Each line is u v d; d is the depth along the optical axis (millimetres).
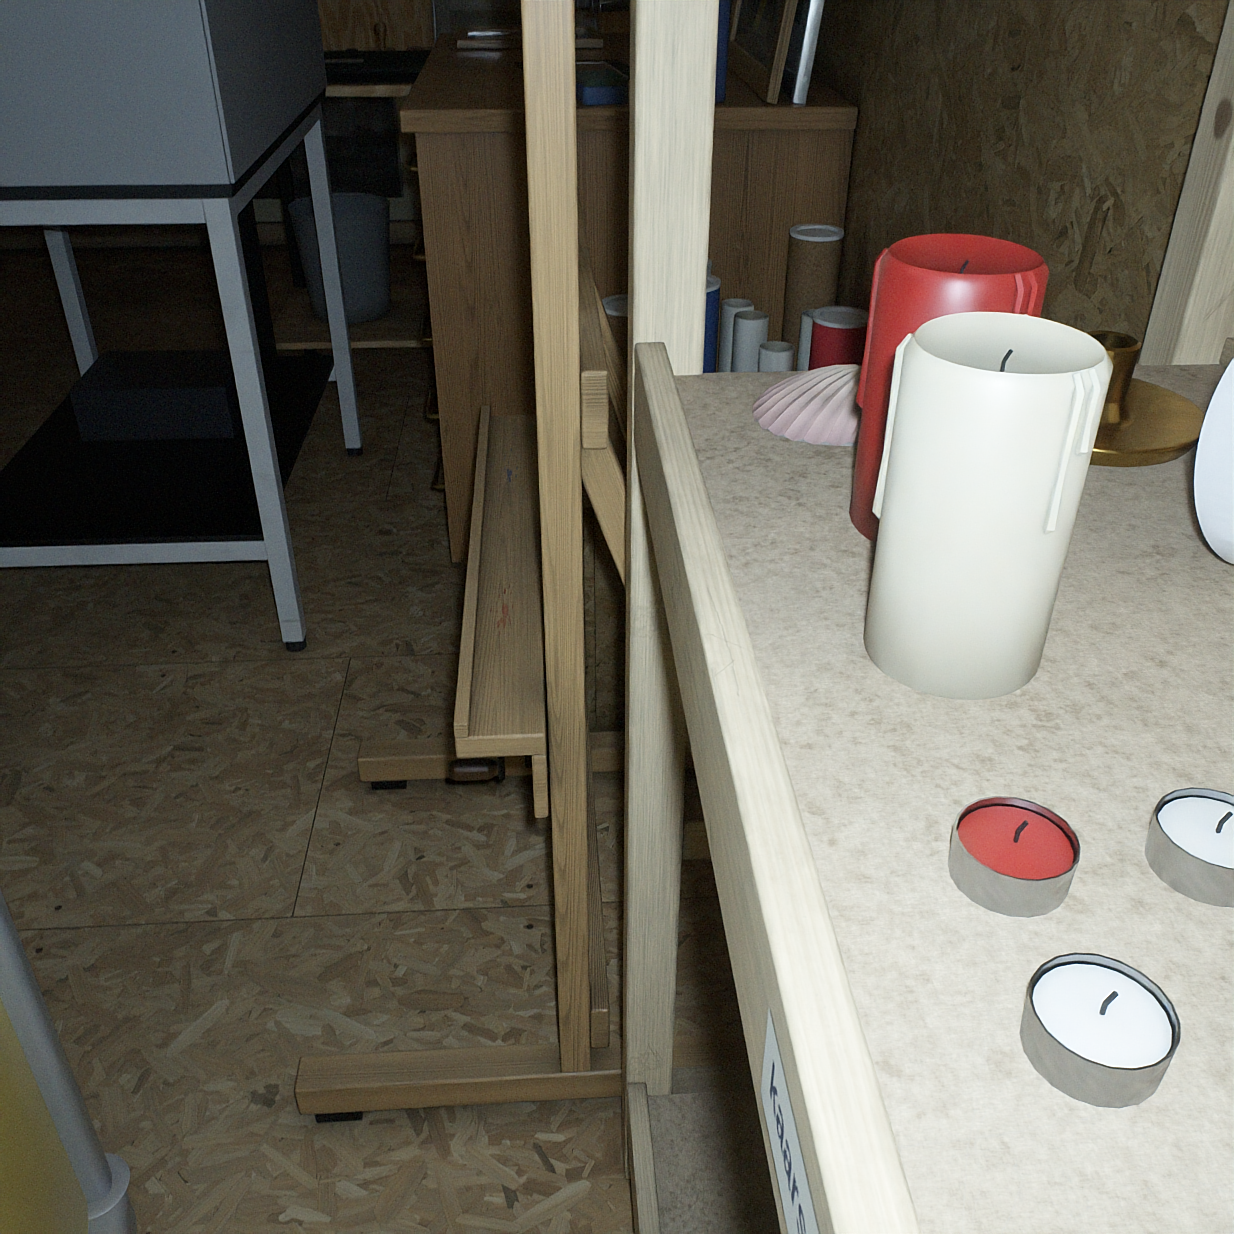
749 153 1667
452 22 3837
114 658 1993
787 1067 299
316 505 2475
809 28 1599
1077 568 533
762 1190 1048
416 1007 1385
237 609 2126
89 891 1539
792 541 554
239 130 1620
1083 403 388
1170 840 361
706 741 439
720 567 489
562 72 717
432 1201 1183
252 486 2035
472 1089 1239
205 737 1813
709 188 678
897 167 1474
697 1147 1083
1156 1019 308
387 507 2468
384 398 2976
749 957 355
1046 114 1039
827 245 1607
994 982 334
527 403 1848
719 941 1472
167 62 1498
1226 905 359
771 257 1749
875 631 461
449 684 1934
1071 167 994
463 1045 1341
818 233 1632
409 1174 1208
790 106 1634
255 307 2655
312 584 2202
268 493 1849
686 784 1725
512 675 1011
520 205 1684
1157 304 773
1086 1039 302
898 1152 267
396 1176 1206
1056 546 420
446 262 1721
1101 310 949
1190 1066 311
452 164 1648
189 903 1522
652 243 692
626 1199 1186
